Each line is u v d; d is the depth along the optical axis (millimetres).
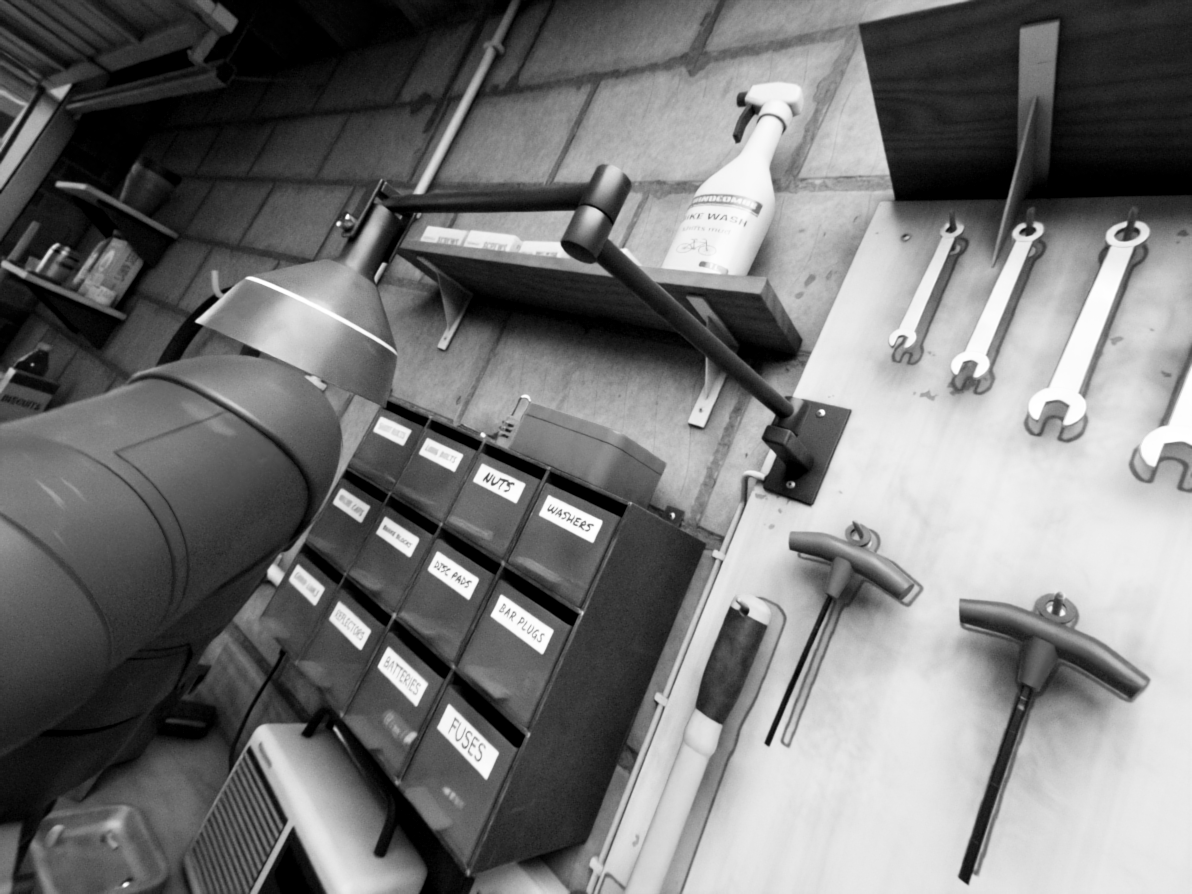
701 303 631
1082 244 523
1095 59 459
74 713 286
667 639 622
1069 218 536
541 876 584
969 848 389
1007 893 406
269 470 252
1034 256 538
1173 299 477
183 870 676
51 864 619
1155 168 519
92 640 174
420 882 585
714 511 646
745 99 747
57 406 1971
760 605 499
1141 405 461
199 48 1548
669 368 753
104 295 1920
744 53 897
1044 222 545
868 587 506
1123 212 517
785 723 502
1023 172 535
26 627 160
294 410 274
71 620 168
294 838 585
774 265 726
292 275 499
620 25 1102
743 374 468
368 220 542
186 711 884
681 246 684
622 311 776
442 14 1591
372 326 516
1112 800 397
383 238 548
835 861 455
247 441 247
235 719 907
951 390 530
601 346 832
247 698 911
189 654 305
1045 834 406
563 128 1083
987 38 474
